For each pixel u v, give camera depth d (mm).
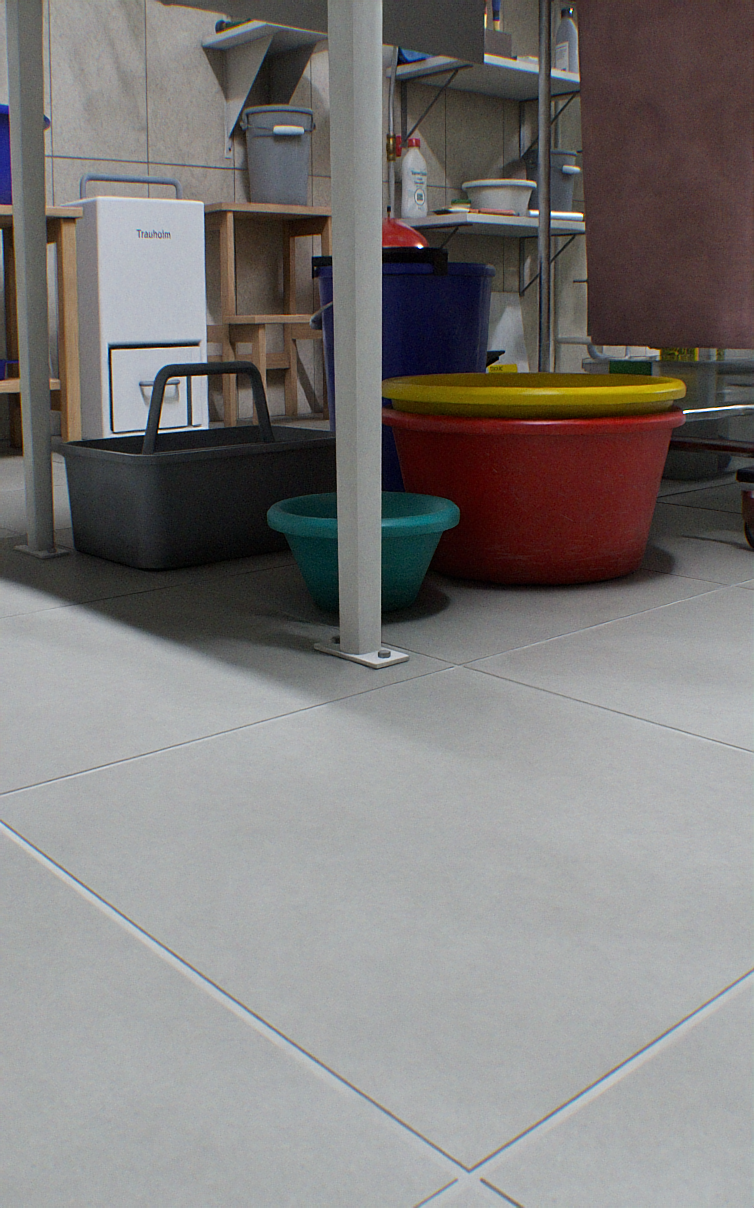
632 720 896
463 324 1704
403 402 1388
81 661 1071
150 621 1213
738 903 611
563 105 4505
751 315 1558
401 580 1215
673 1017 512
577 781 781
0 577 1431
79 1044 498
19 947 577
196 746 855
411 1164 425
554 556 1332
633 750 834
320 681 1006
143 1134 441
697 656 1061
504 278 4372
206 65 3441
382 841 696
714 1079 467
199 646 1118
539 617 1209
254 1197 409
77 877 652
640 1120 444
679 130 1586
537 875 649
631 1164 420
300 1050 496
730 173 1540
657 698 946
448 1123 447
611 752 831
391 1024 512
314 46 3413
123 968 559
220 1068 483
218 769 810
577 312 4670
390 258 1682
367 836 703
